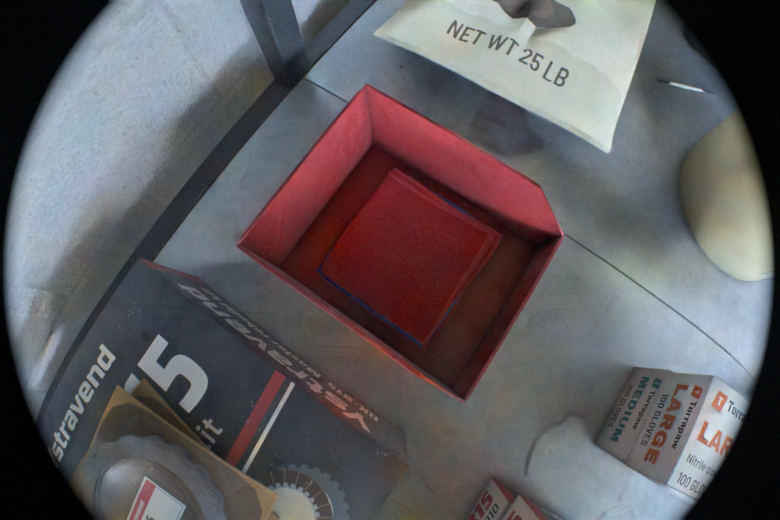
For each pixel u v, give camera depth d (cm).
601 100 43.8
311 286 46.6
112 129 39.2
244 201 49.7
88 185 40.5
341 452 31.3
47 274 40.9
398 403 43.8
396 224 45.2
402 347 44.8
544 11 45.4
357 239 45.0
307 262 47.3
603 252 47.3
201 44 43.3
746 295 45.6
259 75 56.8
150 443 28.6
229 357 33.2
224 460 29.6
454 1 47.6
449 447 42.6
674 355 44.2
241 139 52.2
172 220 49.7
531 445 42.4
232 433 31.7
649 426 34.5
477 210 48.4
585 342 44.9
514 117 51.9
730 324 44.8
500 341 38.6
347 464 31.1
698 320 45.1
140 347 33.4
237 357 33.2
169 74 41.9
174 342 33.5
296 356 42.9
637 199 48.9
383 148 49.9
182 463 28.2
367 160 50.3
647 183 49.4
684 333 44.7
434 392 44.0
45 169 33.5
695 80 53.7
